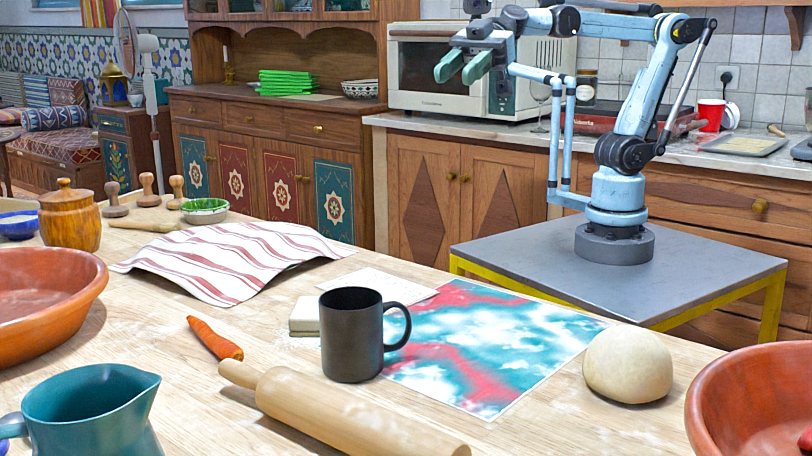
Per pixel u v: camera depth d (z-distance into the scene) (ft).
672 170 6.886
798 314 6.445
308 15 11.094
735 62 8.102
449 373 2.937
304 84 11.744
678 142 7.253
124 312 3.581
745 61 8.030
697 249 4.761
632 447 2.432
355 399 2.400
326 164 10.938
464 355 3.089
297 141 11.235
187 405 2.723
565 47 8.837
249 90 12.601
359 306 3.040
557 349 3.134
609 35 4.283
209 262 4.009
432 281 3.946
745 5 7.260
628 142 4.357
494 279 4.560
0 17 21.341
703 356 3.062
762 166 6.196
